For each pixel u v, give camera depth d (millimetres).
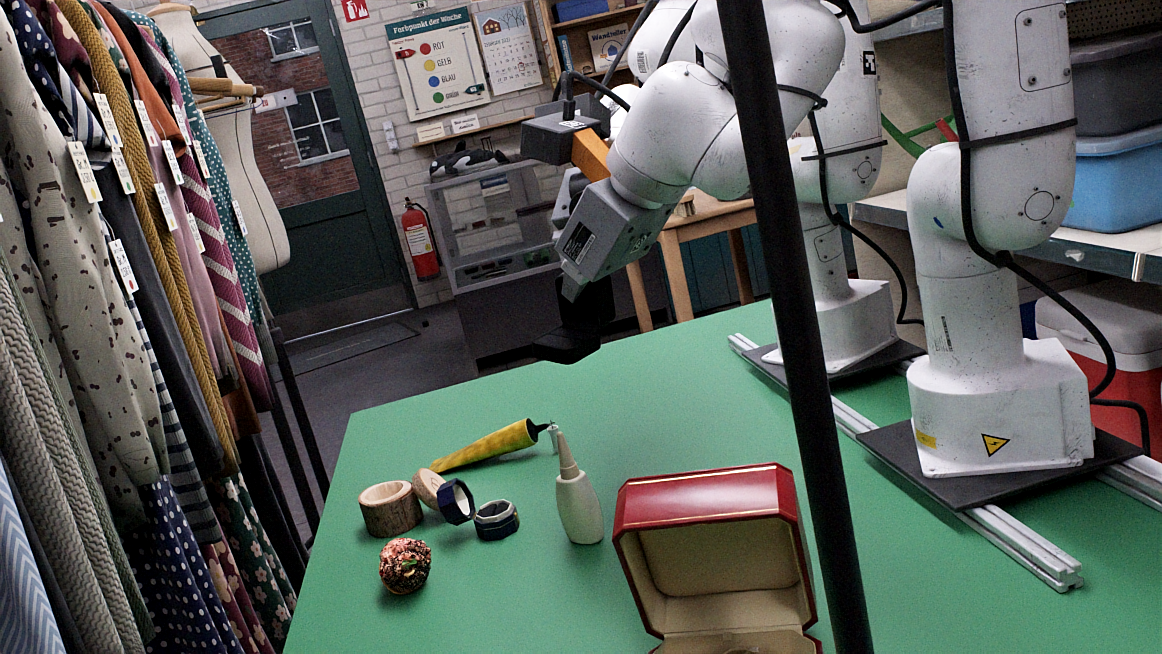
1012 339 750
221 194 1371
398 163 5703
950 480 759
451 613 792
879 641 622
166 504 898
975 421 748
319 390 4478
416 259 5682
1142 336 1620
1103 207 1523
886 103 2332
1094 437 740
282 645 1193
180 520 910
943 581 670
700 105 687
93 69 949
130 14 1293
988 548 696
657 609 655
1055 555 637
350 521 1040
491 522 904
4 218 763
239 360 1310
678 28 753
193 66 2036
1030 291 2017
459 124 5621
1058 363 759
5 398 591
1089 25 1990
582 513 840
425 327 5318
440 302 5936
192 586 907
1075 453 741
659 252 4075
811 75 673
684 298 2416
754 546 618
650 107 700
